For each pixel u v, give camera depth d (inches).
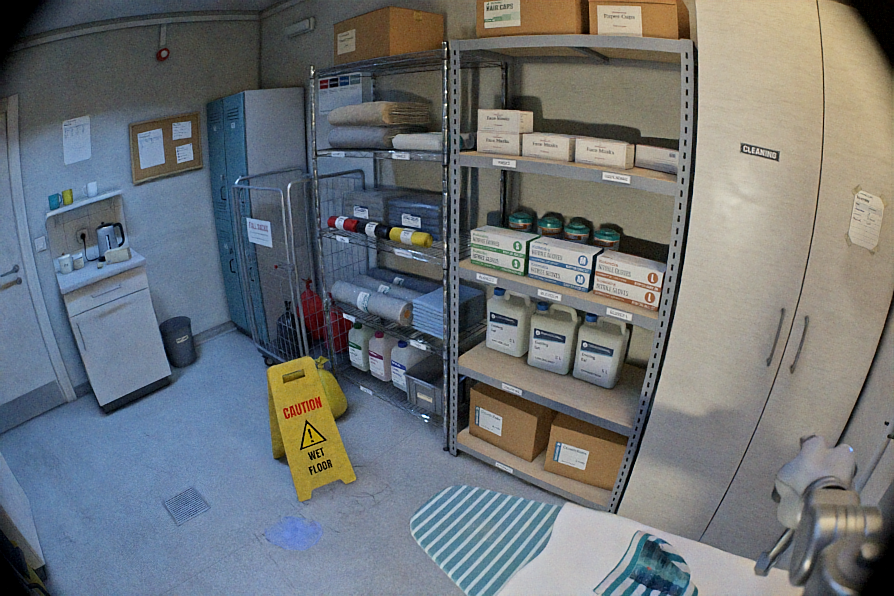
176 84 98.19
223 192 112.36
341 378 112.07
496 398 79.72
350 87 97.25
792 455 42.94
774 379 43.72
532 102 72.71
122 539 57.68
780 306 40.69
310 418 74.26
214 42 102.16
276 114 102.99
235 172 105.02
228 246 119.14
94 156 85.82
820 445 12.63
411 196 87.02
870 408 31.35
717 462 50.59
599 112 66.12
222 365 115.85
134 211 100.21
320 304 117.04
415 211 81.68
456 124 62.57
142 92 90.93
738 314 44.44
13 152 65.04
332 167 109.72
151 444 83.07
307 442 74.06
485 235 68.94
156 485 72.13
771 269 40.38
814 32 27.44
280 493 75.21
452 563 27.37
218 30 101.49
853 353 35.22
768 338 42.57
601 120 66.43
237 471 79.34
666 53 48.30
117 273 85.24
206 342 127.67
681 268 66.13
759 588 21.06
